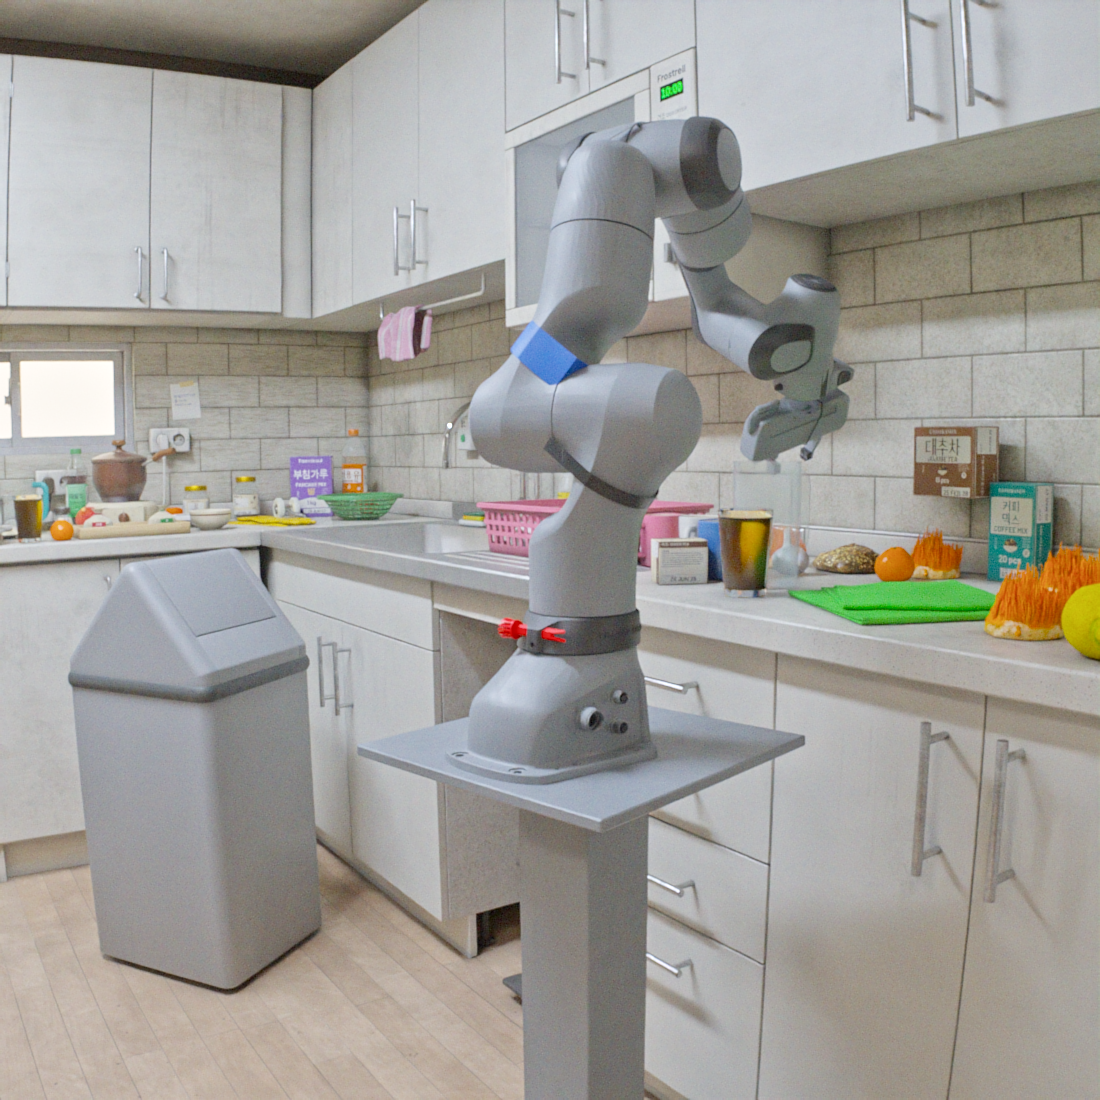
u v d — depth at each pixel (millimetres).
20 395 2896
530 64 2038
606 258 1023
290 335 3332
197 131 2789
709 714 1383
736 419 2080
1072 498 1489
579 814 880
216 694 1900
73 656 2003
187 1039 1788
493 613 1836
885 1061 1154
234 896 1961
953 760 1065
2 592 2388
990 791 1027
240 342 3240
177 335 3124
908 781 1116
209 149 2815
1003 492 1514
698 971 1432
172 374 3127
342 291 2873
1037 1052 982
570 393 1011
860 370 1810
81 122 2606
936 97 1275
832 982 1221
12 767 2428
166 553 2633
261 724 2043
